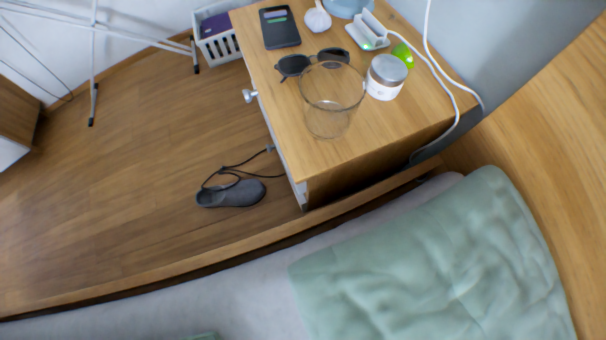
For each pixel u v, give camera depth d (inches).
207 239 30.96
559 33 6.76
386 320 7.28
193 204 33.00
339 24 16.70
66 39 31.15
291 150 12.43
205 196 32.97
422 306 7.26
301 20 16.93
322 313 7.96
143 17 38.38
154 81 43.27
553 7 6.42
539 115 8.71
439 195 11.11
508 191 9.85
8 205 31.22
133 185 34.10
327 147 12.48
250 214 32.50
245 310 11.40
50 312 15.62
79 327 9.86
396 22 17.04
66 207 32.01
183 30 46.68
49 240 29.07
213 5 41.81
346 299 8.12
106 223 31.27
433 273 7.96
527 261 7.62
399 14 17.58
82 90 43.54
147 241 30.48
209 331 10.76
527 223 8.65
